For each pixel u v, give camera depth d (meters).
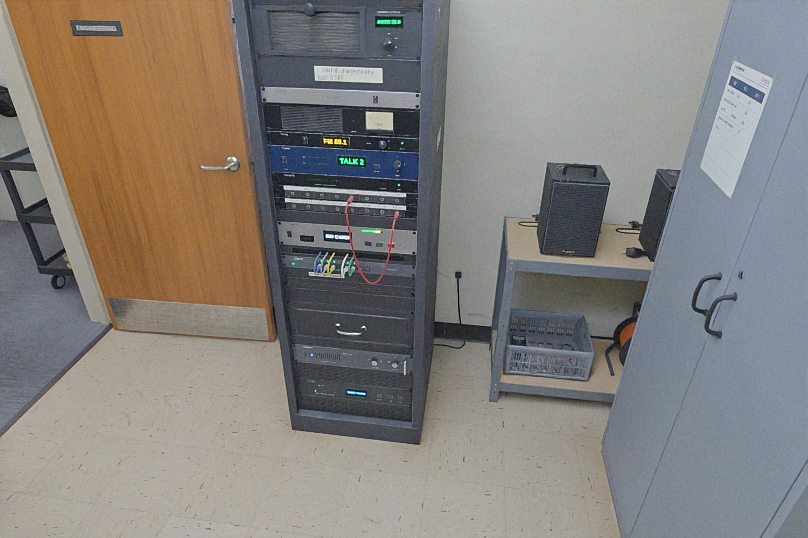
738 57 1.259
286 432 2.242
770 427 1.016
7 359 2.625
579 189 1.900
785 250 1.014
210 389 2.461
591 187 1.890
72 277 3.312
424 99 1.473
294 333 2.017
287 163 1.664
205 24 1.987
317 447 2.174
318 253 1.823
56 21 2.038
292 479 2.038
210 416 2.315
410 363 2.012
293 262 1.852
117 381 2.499
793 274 0.983
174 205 2.401
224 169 2.212
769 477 1.005
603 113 2.125
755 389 1.078
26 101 2.274
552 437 2.234
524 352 2.326
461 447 2.183
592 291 2.546
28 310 2.995
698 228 1.408
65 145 2.305
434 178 1.793
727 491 1.153
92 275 2.736
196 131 2.209
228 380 2.515
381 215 1.710
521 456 2.146
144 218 2.454
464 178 2.348
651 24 1.942
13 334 2.801
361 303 1.900
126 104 2.180
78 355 2.656
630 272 1.987
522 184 2.324
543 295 2.596
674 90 2.045
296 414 2.199
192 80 2.101
